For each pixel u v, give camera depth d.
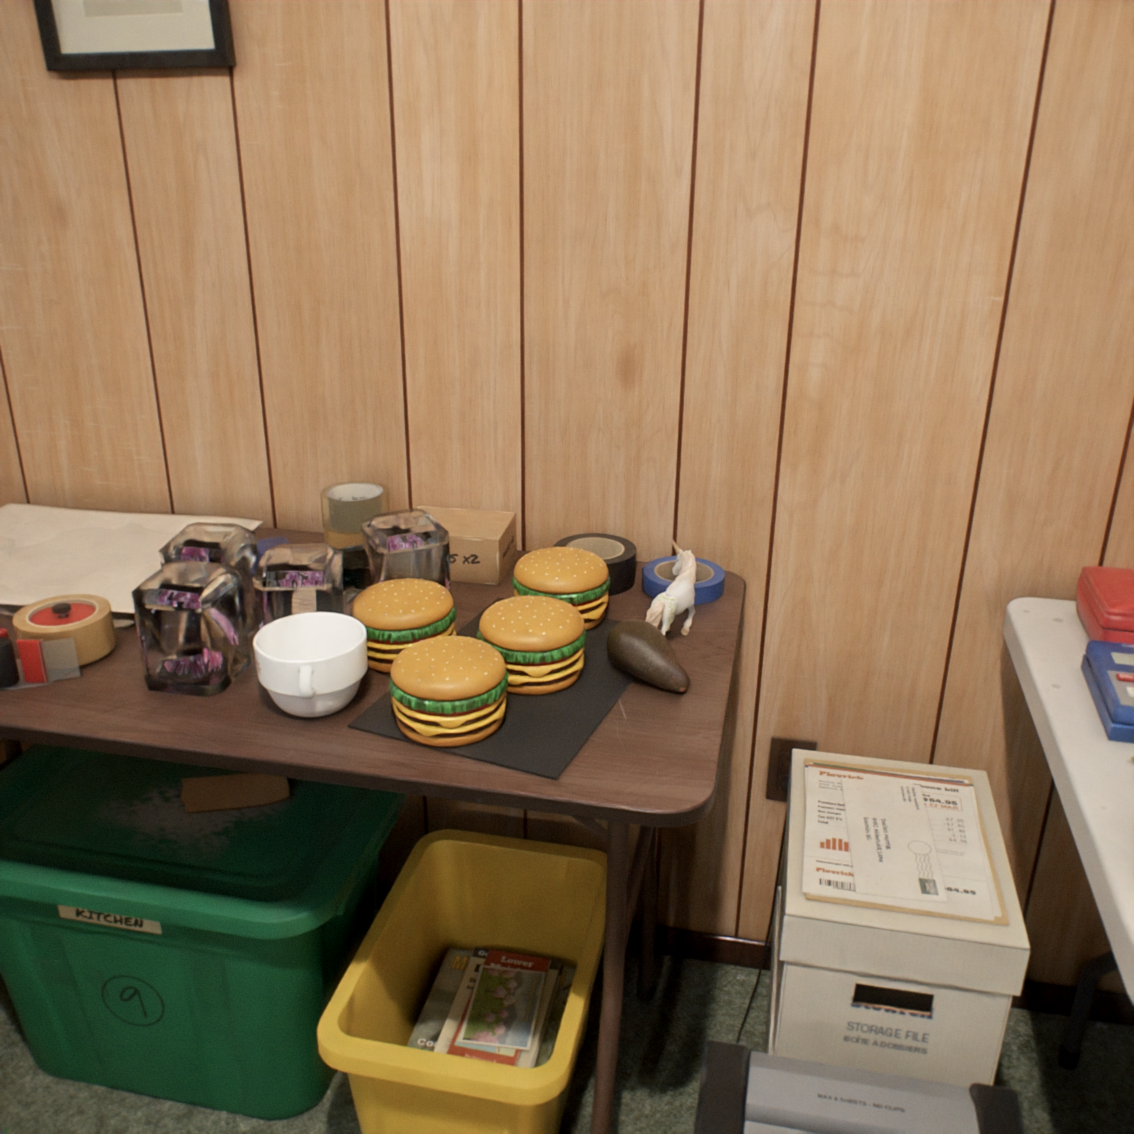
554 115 1.419
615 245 1.466
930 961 1.249
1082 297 1.371
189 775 1.670
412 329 1.569
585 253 1.478
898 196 1.371
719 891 1.831
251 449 1.697
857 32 1.312
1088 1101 1.621
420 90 1.442
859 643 1.611
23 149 1.587
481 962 1.697
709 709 1.217
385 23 1.419
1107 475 1.447
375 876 1.697
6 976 1.558
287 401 1.653
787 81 1.348
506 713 1.199
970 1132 1.094
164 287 1.624
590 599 1.361
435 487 1.657
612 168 1.429
